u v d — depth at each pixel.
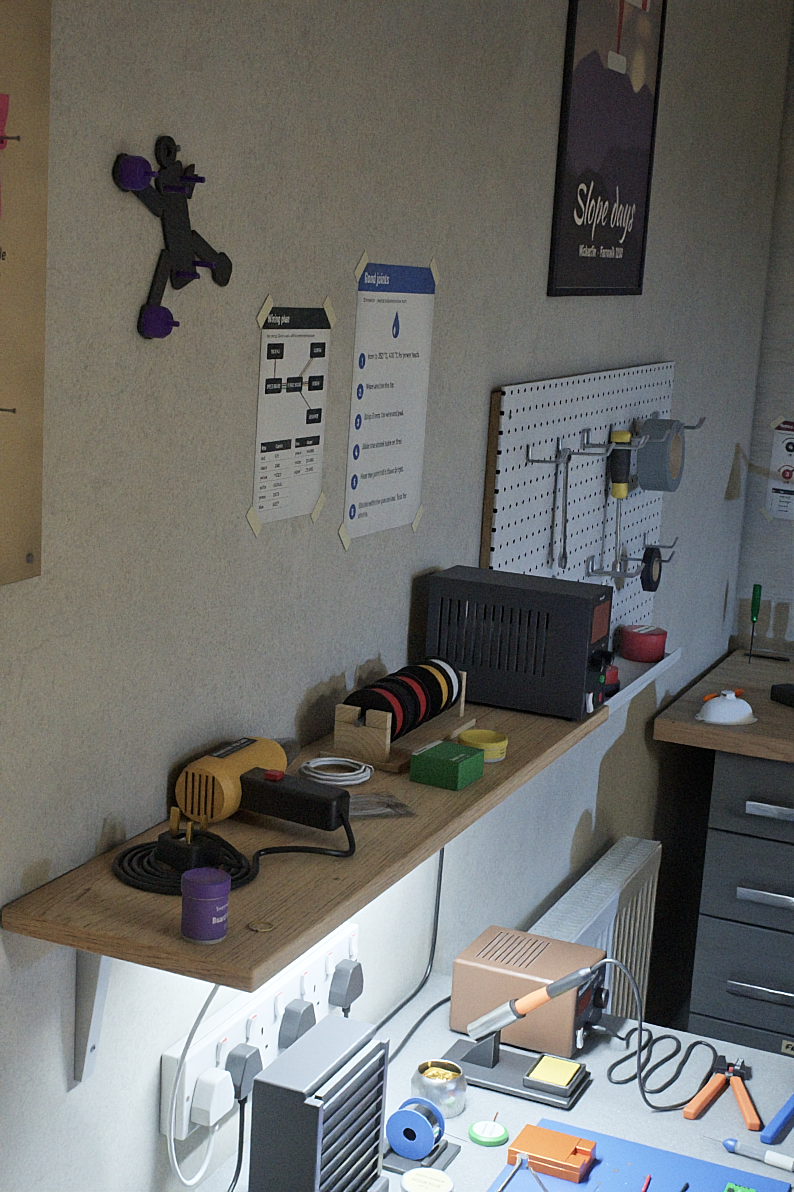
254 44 1.544
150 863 1.456
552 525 2.452
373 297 1.847
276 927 1.353
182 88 1.445
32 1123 1.448
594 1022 2.139
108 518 1.431
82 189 1.333
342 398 1.812
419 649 2.108
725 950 3.215
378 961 2.124
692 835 3.705
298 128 1.642
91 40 1.317
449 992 2.238
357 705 1.789
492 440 2.226
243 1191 1.744
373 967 2.111
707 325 3.217
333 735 1.884
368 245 1.820
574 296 2.473
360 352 1.836
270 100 1.585
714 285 3.225
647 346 2.860
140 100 1.390
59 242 1.315
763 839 3.153
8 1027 1.396
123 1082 1.581
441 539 2.126
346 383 1.816
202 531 1.578
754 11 3.226
